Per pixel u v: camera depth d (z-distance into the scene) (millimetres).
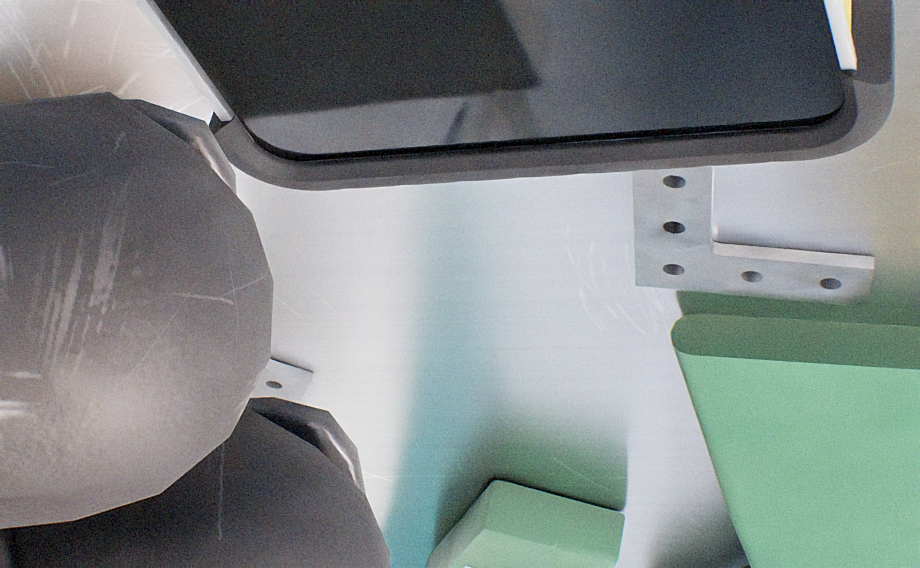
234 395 80
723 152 311
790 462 458
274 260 458
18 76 409
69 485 77
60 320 74
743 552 559
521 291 442
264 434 103
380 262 446
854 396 421
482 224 418
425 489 572
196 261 77
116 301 74
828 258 391
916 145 349
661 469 516
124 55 391
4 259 73
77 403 74
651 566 588
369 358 496
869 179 364
